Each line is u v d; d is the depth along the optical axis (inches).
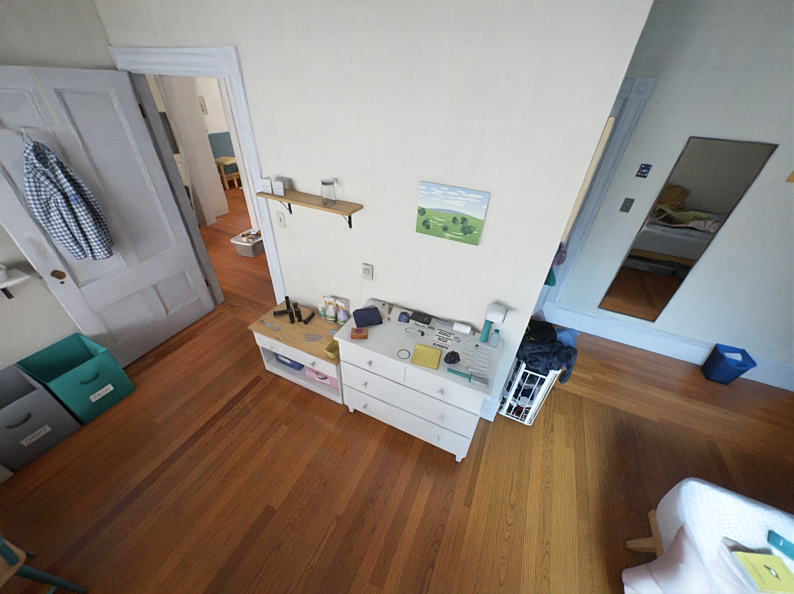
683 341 109.76
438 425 71.71
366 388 76.23
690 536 47.38
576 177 49.90
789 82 71.06
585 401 95.96
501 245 61.13
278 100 65.48
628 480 76.53
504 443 83.18
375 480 73.79
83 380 78.31
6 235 70.24
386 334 71.28
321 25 54.33
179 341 109.03
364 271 77.13
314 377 93.29
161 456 75.90
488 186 56.42
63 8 68.50
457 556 62.42
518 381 80.54
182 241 104.74
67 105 71.06
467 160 55.65
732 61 73.09
